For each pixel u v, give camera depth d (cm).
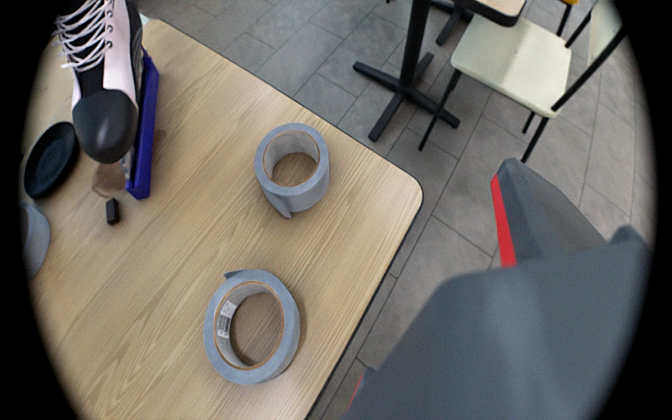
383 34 173.1
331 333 35.5
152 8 197.7
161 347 35.0
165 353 34.7
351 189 43.7
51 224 42.5
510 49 100.1
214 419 31.6
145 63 50.8
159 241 41.0
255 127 49.2
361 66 156.7
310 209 42.5
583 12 188.3
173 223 42.2
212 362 30.2
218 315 32.6
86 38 33.6
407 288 111.1
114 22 35.1
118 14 35.6
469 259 115.0
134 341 35.2
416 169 133.0
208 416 31.7
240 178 45.1
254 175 45.2
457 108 147.6
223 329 33.9
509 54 98.9
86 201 44.2
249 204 43.1
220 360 30.3
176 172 45.9
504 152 135.8
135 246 40.7
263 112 50.5
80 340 35.0
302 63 164.0
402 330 104.9
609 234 116.6
